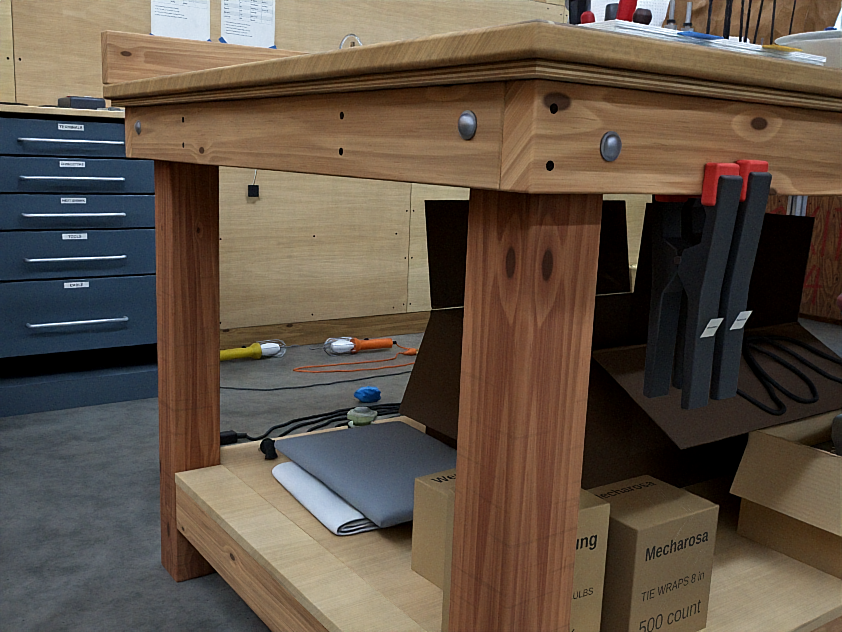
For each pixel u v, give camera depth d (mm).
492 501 805
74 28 2881
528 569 807
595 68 669
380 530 1359
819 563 1282
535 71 635
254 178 3311
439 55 709
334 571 1221
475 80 708
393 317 3834
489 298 786
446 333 1671
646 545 1010
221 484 1519
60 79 2884
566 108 683
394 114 823
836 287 4486
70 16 2868
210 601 1548
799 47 985
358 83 839
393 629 1079
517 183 686
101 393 2673
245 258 3378
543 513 806
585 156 704
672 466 1558
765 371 1511
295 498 1471
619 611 1030
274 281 3467
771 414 1400
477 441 817
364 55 804
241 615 1505
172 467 1573
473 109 725
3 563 1656
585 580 996
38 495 1978
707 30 1200
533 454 784
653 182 757
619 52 664
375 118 851
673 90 729
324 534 1337
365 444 1568
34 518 1857
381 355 3470
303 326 3579
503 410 782
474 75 693
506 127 692
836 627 1190
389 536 1339
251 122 1091
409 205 3780
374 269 3733
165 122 1355
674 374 894
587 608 1006
